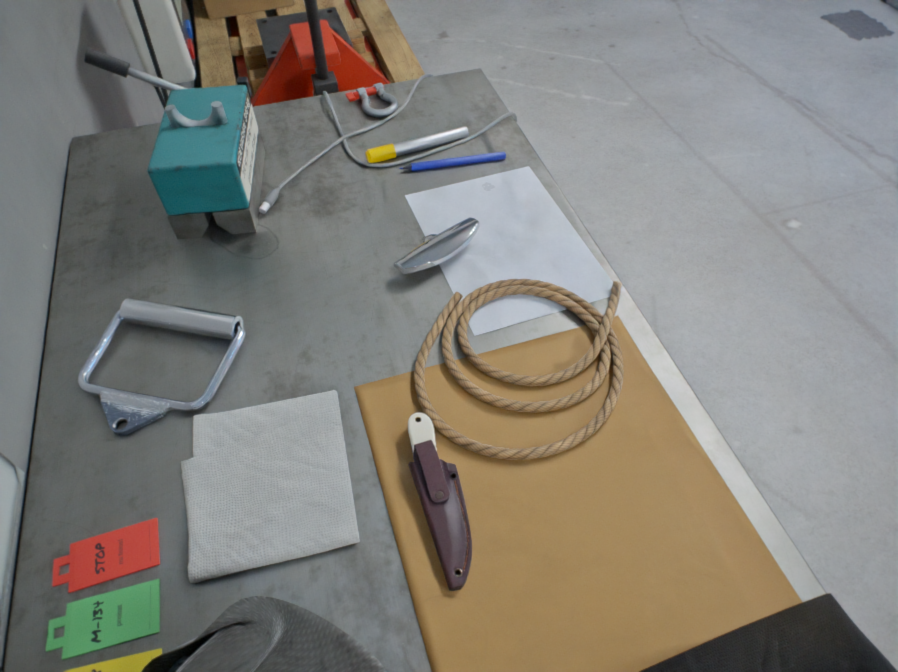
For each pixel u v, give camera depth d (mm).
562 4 2976
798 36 2747
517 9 2951
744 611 469
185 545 507
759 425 1536
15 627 470
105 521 521
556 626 464
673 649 453
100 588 487
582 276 687
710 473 539
